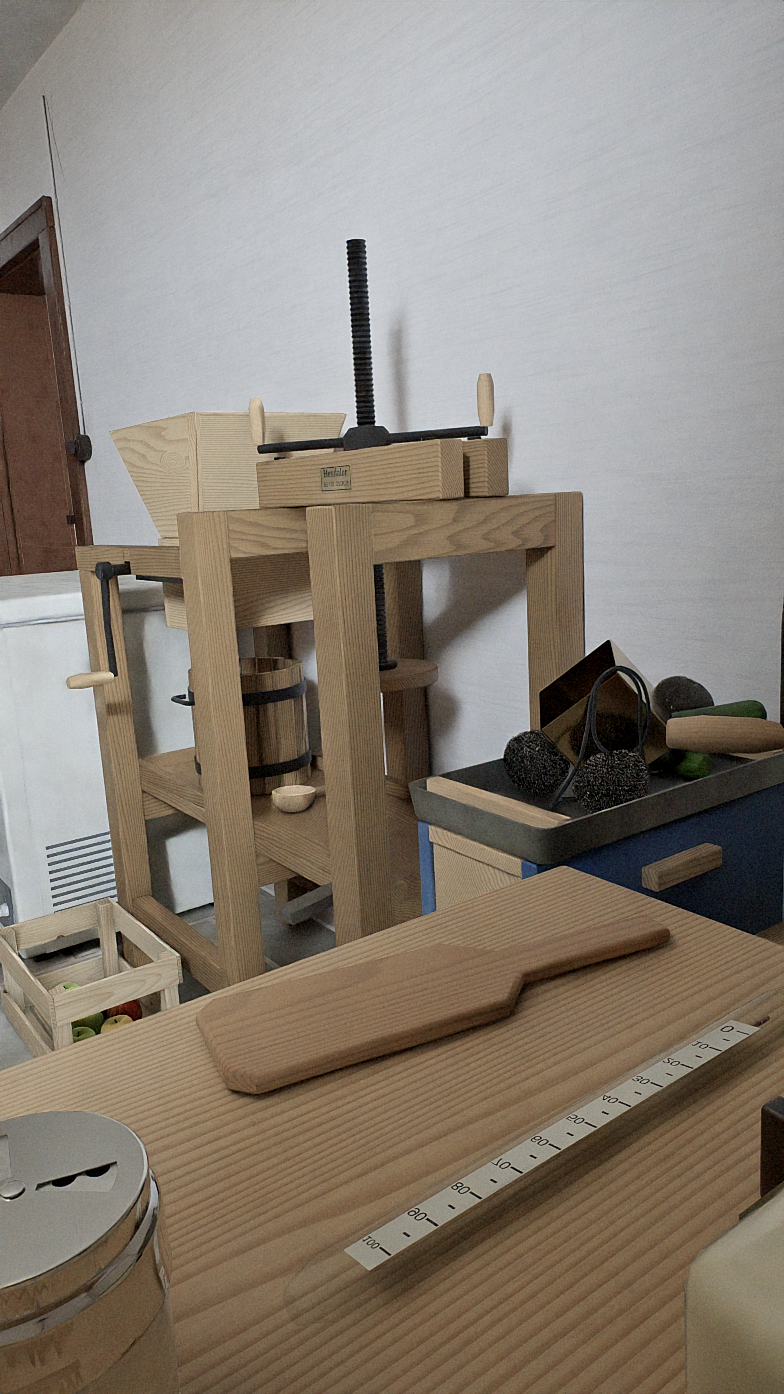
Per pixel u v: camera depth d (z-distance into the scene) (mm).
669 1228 318
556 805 1197
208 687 1652
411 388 1827
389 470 1419
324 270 1992
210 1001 457
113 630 2082
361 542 1287
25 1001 2098
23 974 1870
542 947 491
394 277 1816
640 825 1096
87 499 3305
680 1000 456
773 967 482
